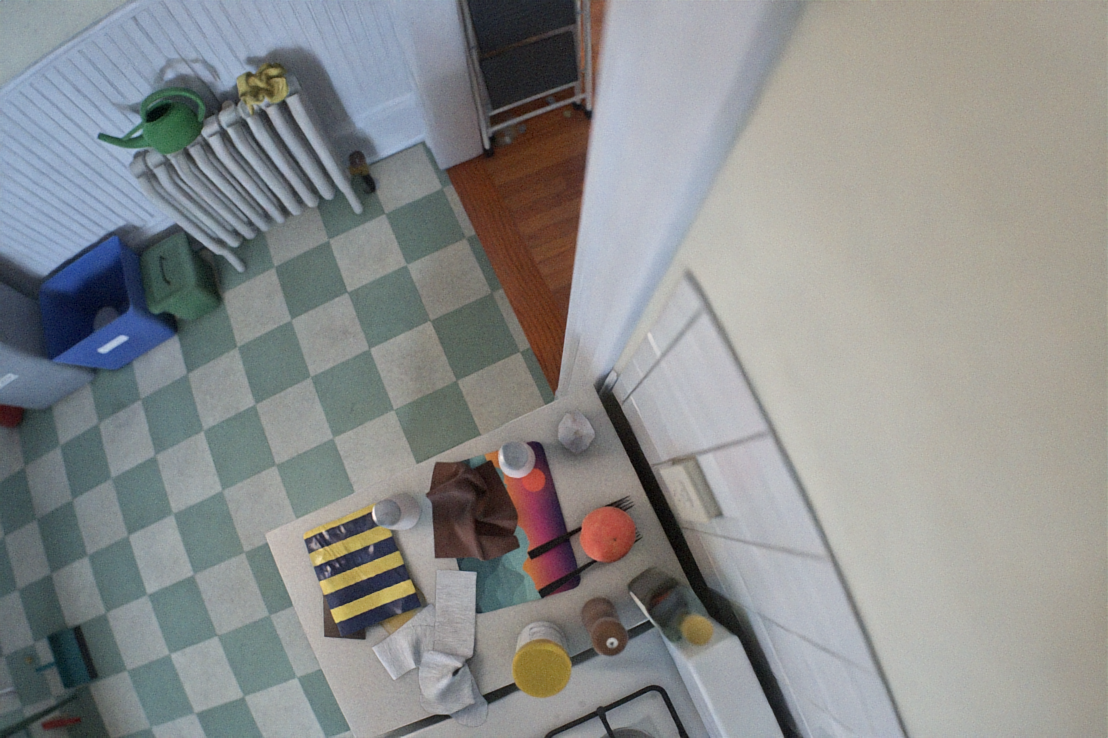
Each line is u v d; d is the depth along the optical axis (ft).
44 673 5.229
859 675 1.296
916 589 0.938
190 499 5.741
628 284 1.714
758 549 1.741
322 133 5.282
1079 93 0.345
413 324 6.154
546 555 2.784
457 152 6.335
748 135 0.894
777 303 1.064
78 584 5.496
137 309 5.226
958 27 0.432
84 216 4.907
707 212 1.172
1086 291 0.423
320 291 6.242
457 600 2.733
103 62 3.556
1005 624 0.699
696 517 2.100
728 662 2.133
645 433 2.649
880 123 0.606
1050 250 0.450
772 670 2.155
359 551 2.759
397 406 5.966
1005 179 0.469
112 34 3.386
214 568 5.584
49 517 5.660
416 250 6.337
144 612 5.455
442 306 6.195
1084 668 0.540
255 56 4.403
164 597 5.500
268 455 5.852
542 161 6.578
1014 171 0.454
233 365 6.065
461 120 5.809
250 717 5.236
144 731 5.142
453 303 6.202
